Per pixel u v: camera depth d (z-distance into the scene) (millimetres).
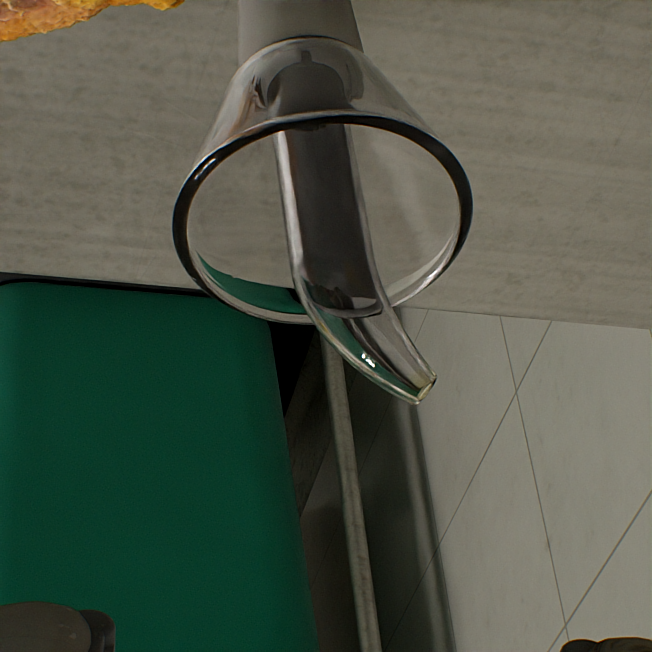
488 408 1303
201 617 1310
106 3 311
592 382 1110
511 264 395
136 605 1304
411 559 1461
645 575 1005
